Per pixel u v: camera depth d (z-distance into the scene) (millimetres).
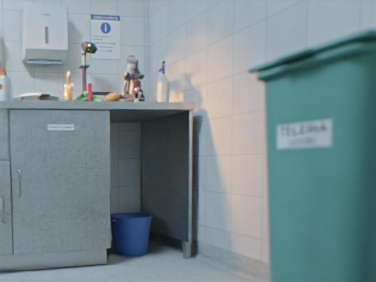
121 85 2620
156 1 2524
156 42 2545
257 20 1686
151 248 2440
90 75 2571
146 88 2658
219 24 1930
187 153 2112
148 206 2581
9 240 1913
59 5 2371
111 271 1948
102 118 1964
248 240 1791
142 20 2616
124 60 2611
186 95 2233
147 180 2580
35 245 1942
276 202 1147
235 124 1846
